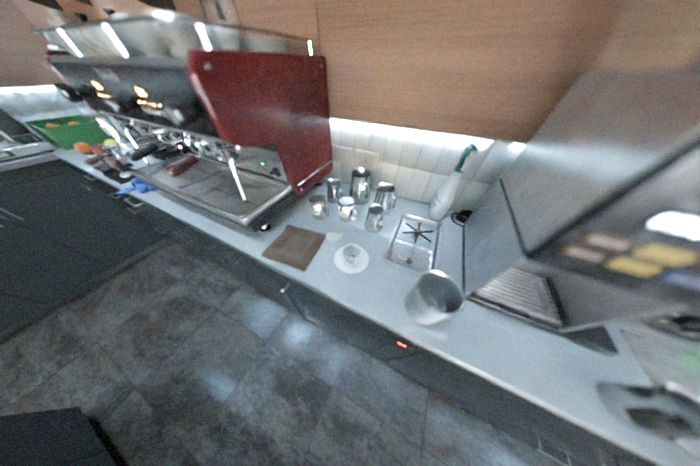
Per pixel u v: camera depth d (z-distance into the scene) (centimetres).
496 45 39.1
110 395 100.2
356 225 65.8
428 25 41.5
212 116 33.1
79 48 46.1
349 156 76.0
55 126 114.9
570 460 64.8
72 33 40.9
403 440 89.7
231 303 140.5
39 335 121.4
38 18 108.8
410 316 41.8
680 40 30.2
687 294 21.7
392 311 42.9
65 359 111.9
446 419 95.2
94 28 37.2
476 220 53.5
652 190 17.0
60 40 46.7
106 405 97.2
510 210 37.8
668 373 34.4
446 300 39.9
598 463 50.4
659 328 40.3
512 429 72.2
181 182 68.1
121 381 104.8
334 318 75.2
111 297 142.2
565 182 26.4
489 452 86.9
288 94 46.0
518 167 41.1
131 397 99.8
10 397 98.5
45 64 94.5
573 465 69.1
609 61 34.4
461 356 36.3
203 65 29.2
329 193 72.5
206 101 31.2
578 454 53.3
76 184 121.2
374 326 53.9
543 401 31.4
